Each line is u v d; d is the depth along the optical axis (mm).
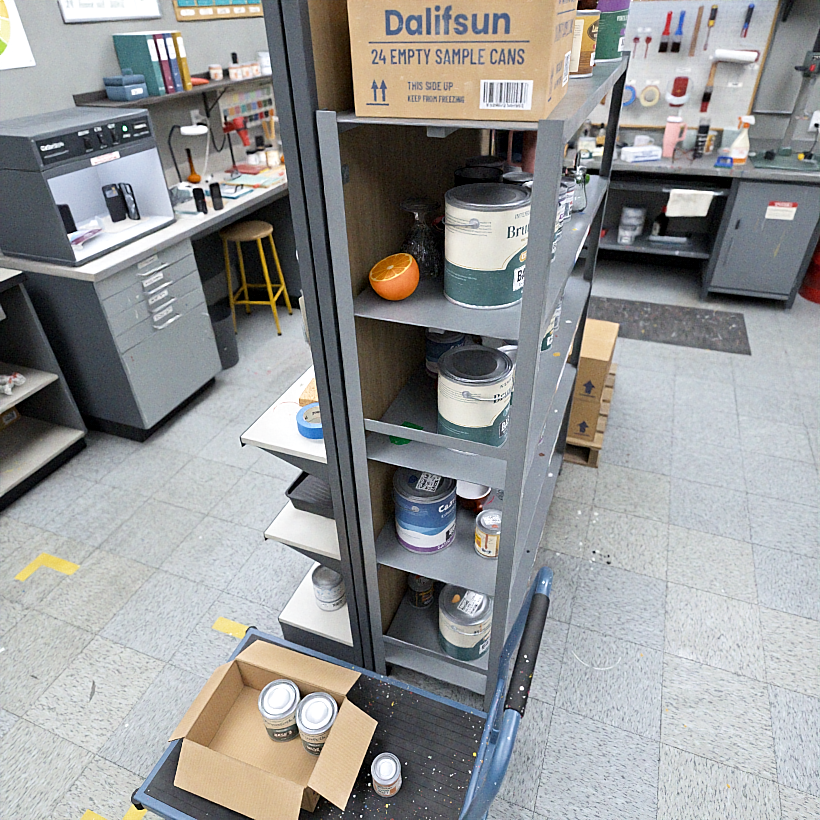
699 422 2924
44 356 2565
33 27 2521
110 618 2072
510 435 1143
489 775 819
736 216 3659
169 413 3034
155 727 1756
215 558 2284
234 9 3604
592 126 4231
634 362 3411
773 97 3766
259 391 3254
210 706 1521
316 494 1773
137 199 2850
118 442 2906
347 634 1850
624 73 1744
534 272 943
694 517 2400
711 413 2984
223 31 3570
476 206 1024
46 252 2404
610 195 4442
